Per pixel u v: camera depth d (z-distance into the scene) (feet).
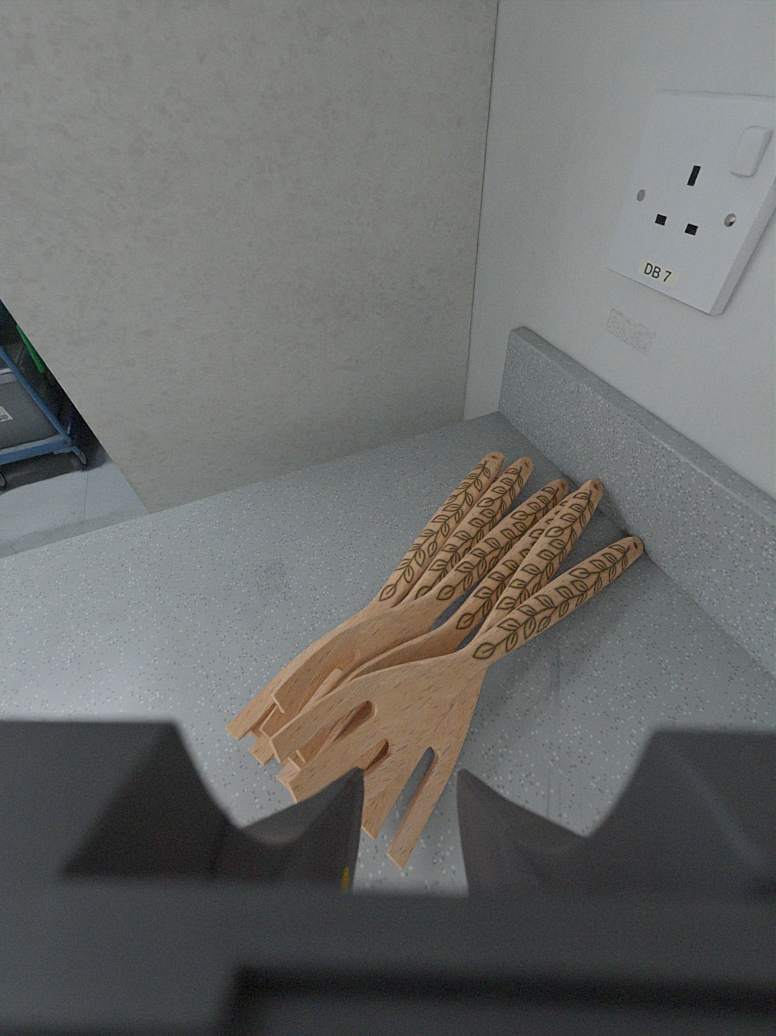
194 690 0.951
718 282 0.797
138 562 1.195
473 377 1.805
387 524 1.243
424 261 1.455
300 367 1.538
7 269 1.082
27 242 1.064
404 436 1.942
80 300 1.177
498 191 1.313
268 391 1.553
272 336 1.430
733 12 0.692
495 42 1.150
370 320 1.521
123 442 1.479
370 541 1.205
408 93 1.149
